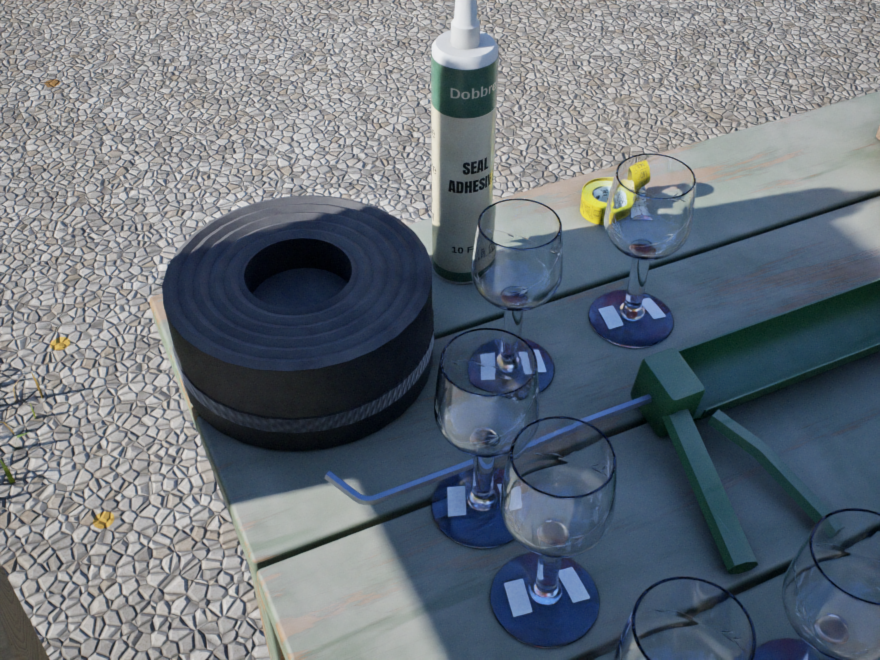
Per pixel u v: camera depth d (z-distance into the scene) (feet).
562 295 2.919
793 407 2.597
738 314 2.847
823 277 2.961
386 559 2.267
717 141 3.468
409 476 2.434
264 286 2.626
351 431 2.471
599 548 2.290
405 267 2.539
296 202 2.734
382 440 2.514
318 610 2.175
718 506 2.282
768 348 2.698
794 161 3.384
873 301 2.808
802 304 2.877
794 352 2.714
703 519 2.348
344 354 2.313
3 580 2.743
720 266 2.995
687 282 2.943
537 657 2.099
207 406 2.476
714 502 2.290
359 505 2.373
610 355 2.729
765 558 2.272
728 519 2.261
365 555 2.275
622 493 2.400
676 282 2.943
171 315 2.410
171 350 2.741
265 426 2.417
